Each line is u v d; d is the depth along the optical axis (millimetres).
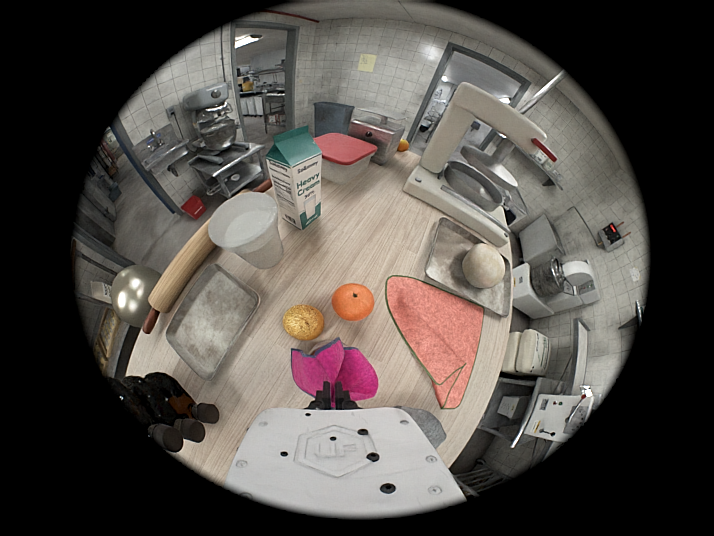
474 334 326
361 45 756
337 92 1500
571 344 642
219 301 263
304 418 61
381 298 337
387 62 931
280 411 64
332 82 1359
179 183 989
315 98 1656
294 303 300
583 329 482
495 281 335
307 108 1852
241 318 260
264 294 295
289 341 263
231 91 752
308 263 344
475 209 467
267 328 265
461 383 261
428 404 234
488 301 380
